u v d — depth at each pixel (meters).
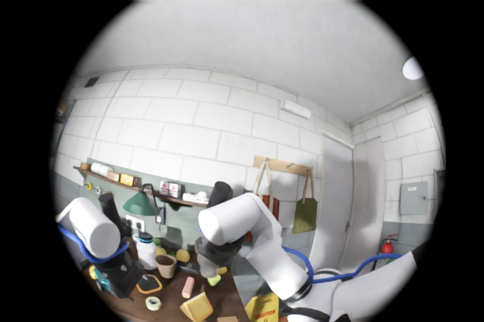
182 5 0.328
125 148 0.707
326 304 0.099
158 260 0.416
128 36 0.405
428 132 0.358
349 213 1.290
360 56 0.506
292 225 0.986
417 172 0.490
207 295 0.346
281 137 1.076
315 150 1.168
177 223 0.738
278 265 0.171
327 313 0.083
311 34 0.518
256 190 0.948
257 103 1.067
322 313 0.085
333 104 1.222
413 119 0.510
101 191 0.556
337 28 0.387
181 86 0.904
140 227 0.625
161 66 0.845
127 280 0.122
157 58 0.764
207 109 0.938
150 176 0.732
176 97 0.880
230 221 0.189
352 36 0.387
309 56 0.724
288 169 1.025
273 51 0.764
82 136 0.532
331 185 1.231
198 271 0.496
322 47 0.594
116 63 0.618
